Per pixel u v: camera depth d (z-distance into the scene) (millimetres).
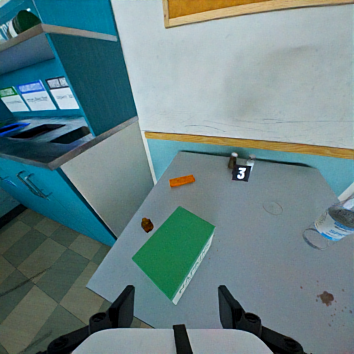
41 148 541
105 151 659
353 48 390
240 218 454
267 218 445
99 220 700
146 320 279
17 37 389
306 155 639
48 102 990
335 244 362
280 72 494
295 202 485
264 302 286
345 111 494
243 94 582
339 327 243
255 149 710
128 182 874
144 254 273
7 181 944
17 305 852
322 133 567
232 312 92
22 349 691
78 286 934
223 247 386
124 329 69
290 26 411
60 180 517
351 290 283
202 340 61
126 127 766
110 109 629
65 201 688
